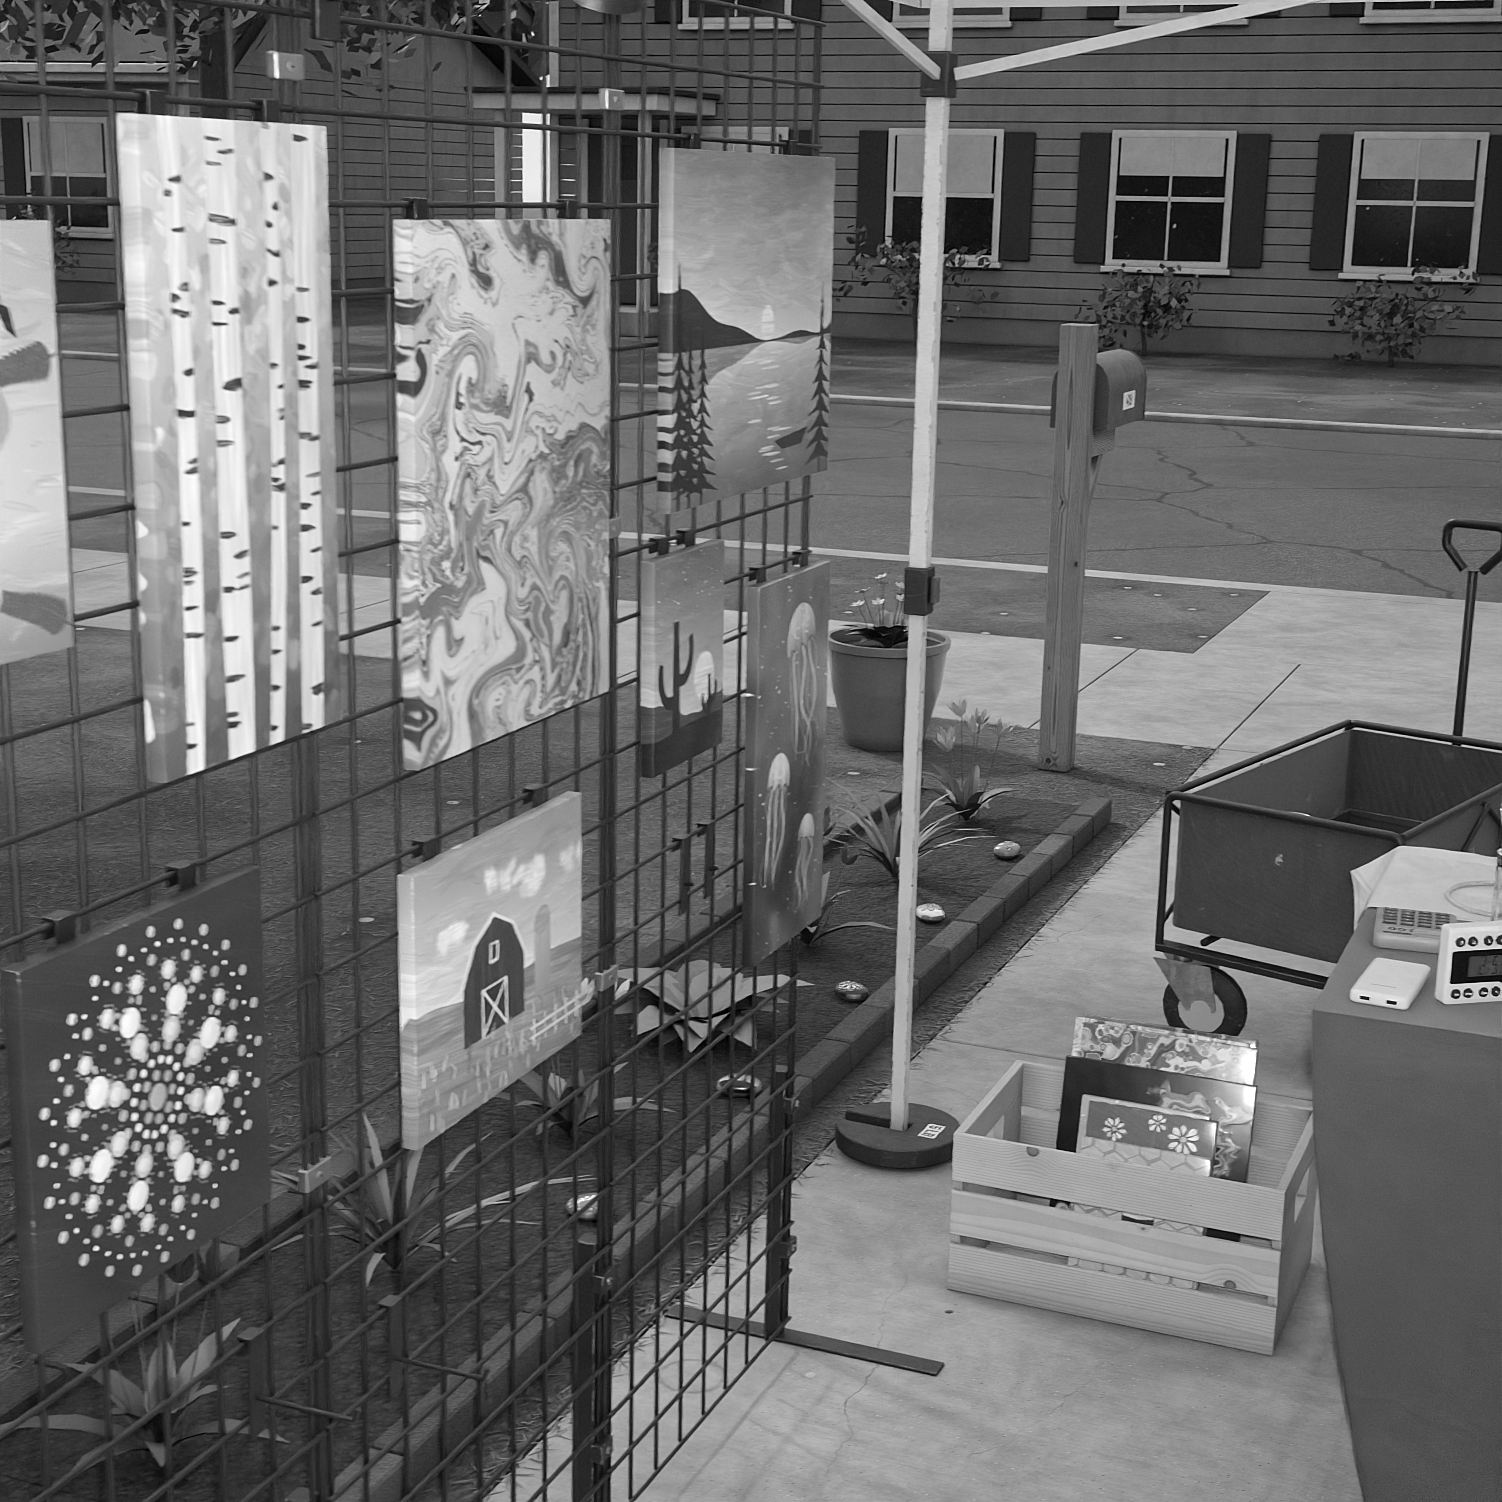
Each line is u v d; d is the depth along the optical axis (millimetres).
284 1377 3219
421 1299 3450
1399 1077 2661
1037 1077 3820
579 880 2542
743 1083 4231
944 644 7002
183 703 1835
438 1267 2386
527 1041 2465
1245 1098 3617
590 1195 3746
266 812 6216
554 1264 3570
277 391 1910
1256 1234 3376
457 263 2157
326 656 2019
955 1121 4135
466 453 2209
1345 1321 2761
